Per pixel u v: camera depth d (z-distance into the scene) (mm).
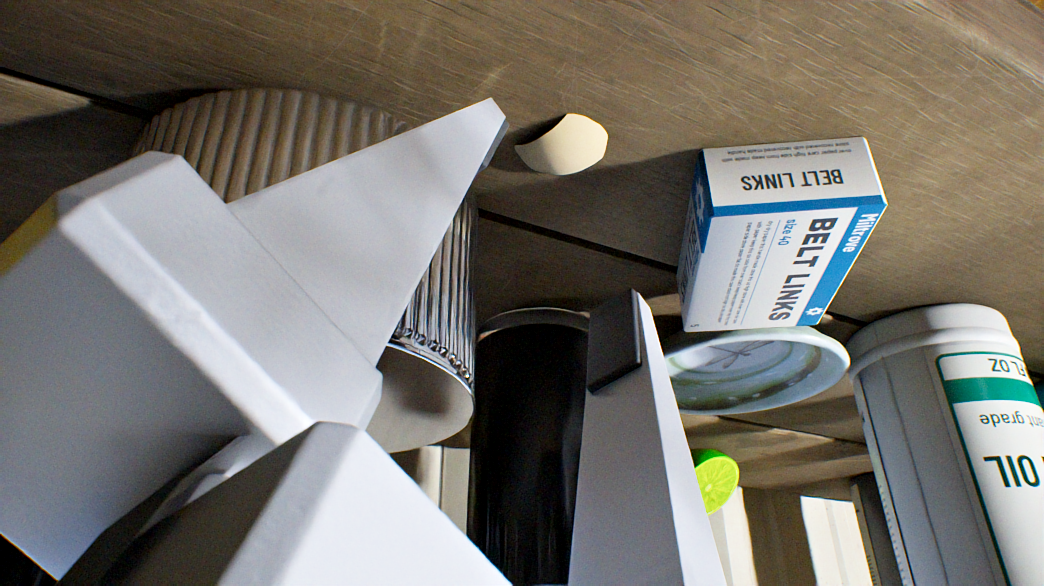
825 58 188
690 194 240
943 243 268
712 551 104
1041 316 323
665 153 221
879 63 190
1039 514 262
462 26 178
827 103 203
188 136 185
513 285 293
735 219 208
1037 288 300
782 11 175
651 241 265
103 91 196
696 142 217
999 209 249
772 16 176
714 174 213
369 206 73
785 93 199
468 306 205
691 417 442
